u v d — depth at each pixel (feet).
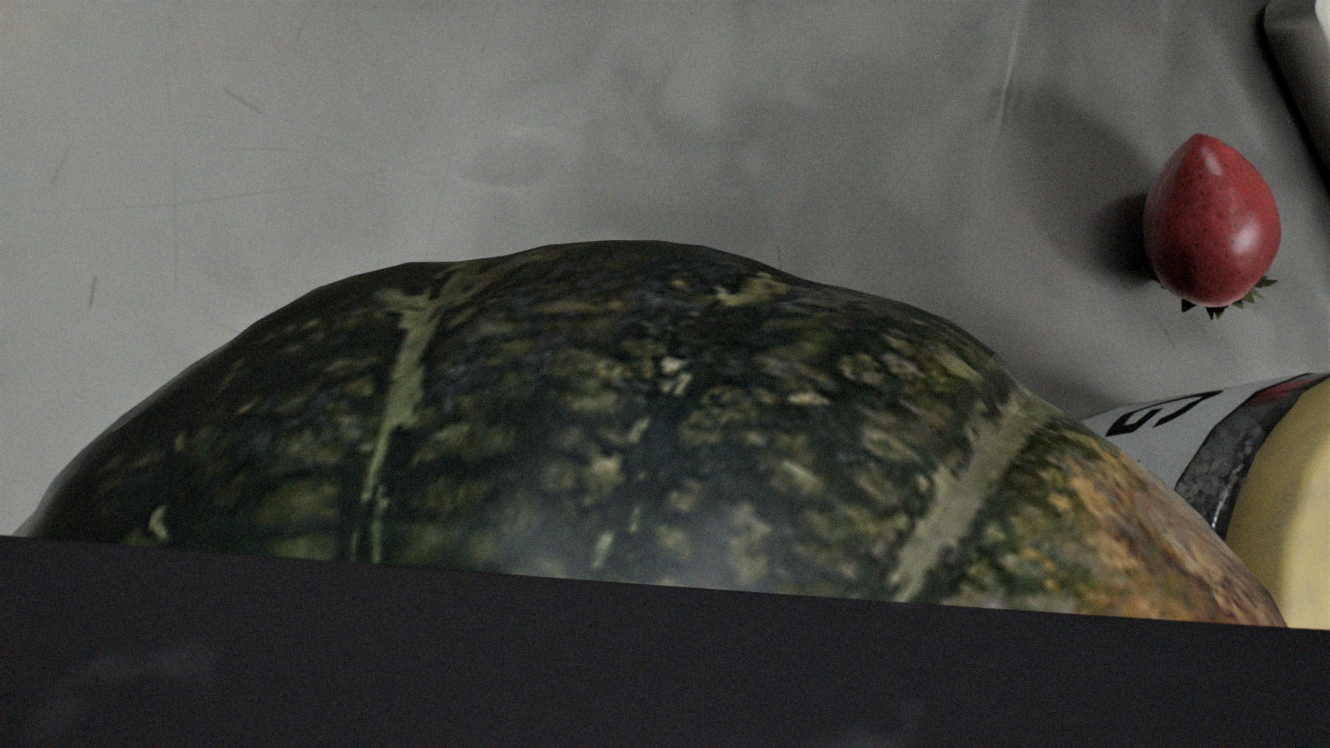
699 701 0.233
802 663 0.244
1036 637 0.255
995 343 1.531
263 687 0.228
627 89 1.430
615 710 0.230
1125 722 0.236
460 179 1.373
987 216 1.539
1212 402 1.420
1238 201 1.527
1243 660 0.253
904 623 0.256
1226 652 0.255
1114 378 1.572
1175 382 1.595
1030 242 1.553
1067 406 1.551
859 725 0.231
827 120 1.492
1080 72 1.588
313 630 0.242
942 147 1.529
